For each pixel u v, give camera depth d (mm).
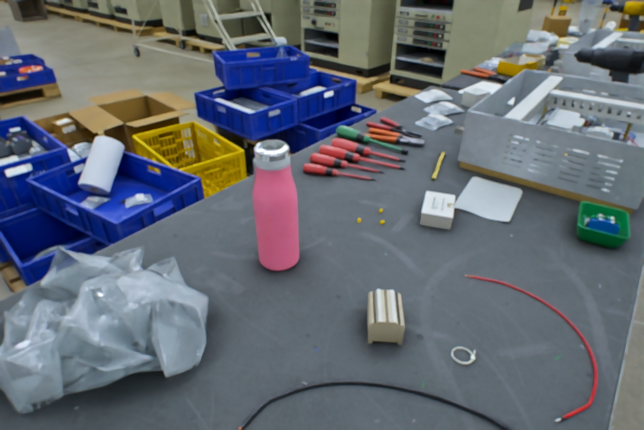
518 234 815
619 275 714
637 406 1424
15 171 1858
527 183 974
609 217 777
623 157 834
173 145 2427
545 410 505
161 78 4917
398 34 4086
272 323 620
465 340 595
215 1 5646
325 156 1057
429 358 569
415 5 4040
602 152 853
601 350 581
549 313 639
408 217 864
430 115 1329
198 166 1966
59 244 1926
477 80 1752
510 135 969
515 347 585
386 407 508
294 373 548
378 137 1193
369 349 581
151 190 1911
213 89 2675
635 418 1388
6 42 4734
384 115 1385
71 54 5980
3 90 3934
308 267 729
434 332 607
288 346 585
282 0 5088
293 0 5213
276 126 2461
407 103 1492
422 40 3882
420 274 714
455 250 771
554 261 745
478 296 670
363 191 955
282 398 518
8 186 1732
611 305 654
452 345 587
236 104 2711
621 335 603
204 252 763
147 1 7162
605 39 1769
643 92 1165
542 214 876
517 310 644
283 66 2691
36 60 4380
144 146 2153
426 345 587
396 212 880
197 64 5502
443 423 491
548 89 1145
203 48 6021
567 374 548
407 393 524
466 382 538
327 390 527
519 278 706
